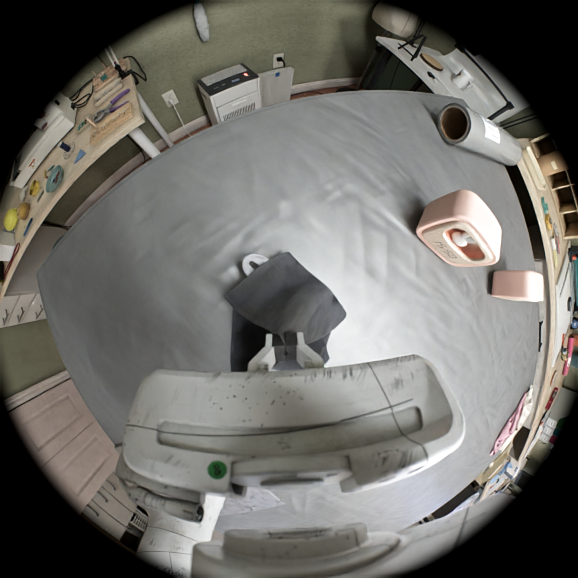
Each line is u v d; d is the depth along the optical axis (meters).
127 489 0.051
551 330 0.366
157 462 0.061
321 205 0.272
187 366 0.269
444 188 0.290
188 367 0.269
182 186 0.253
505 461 0.641
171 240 0.257
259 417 0.090
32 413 0.408
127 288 0.254
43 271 0.227
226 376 0.113
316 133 0.264
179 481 0.056
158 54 0.365
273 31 0.474
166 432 0.079
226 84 0.594
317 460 0.061
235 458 0.070
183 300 0.263
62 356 0.242
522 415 0.350
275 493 0.291
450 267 0.298
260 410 0.093
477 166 0.297
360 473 0.060
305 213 0.271
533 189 0.295
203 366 0.271
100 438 0.833
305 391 0.103
